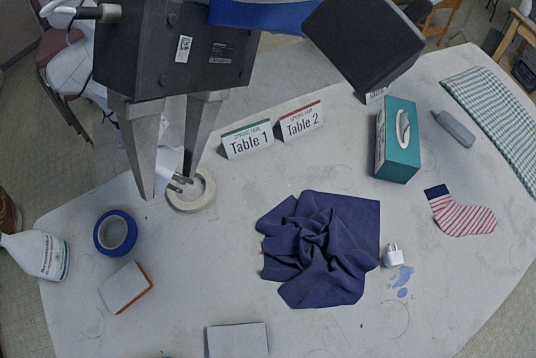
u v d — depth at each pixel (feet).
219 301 1.589
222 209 1.881
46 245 1.488
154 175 0.664
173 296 1.608
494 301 1.413
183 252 1.746
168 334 1.490
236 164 2.046
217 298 1.599
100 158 2.567
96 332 1.477
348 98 2.323
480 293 1.462
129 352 1.424
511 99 2.210
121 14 0.374
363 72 0.225
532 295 3.210
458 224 1.716
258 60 3.129
